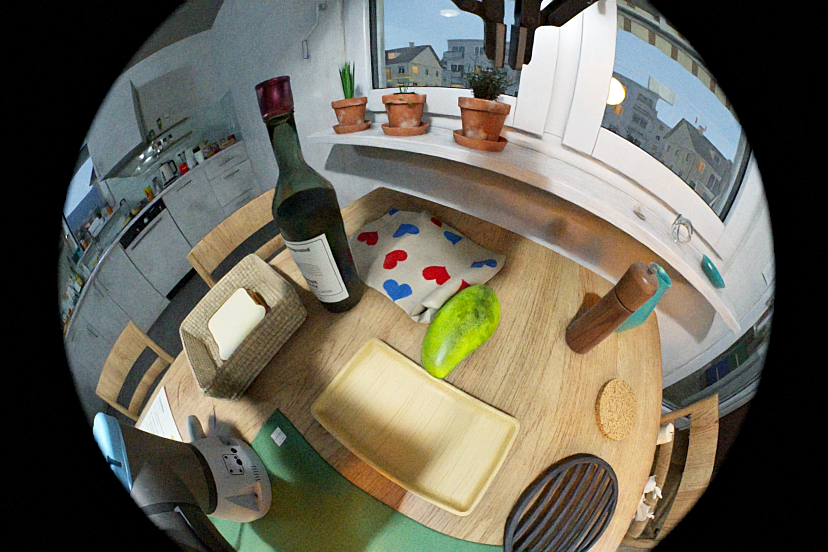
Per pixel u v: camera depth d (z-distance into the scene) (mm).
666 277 171
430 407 214
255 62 538
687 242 173
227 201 1371
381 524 119
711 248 156
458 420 202
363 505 135
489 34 71
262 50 463
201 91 742
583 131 291
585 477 118
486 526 112
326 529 104
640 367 210
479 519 120
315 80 537
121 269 498
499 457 162
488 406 200
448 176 589
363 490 148
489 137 341
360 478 158
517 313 302
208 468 75
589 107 244
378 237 406
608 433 151
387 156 657
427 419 204
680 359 328
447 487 150
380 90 482
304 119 721
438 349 221
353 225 449
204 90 764
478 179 540
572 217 439
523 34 61
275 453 161
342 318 297
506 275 353
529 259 381
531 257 385
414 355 263
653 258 321
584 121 274
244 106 878
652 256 321
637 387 189
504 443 175
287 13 275
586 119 268
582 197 267
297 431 186
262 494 107
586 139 298
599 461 126
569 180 292
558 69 232
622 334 259
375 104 528
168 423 122
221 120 1160
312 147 830
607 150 279
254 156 1282
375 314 303
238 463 114
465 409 211
